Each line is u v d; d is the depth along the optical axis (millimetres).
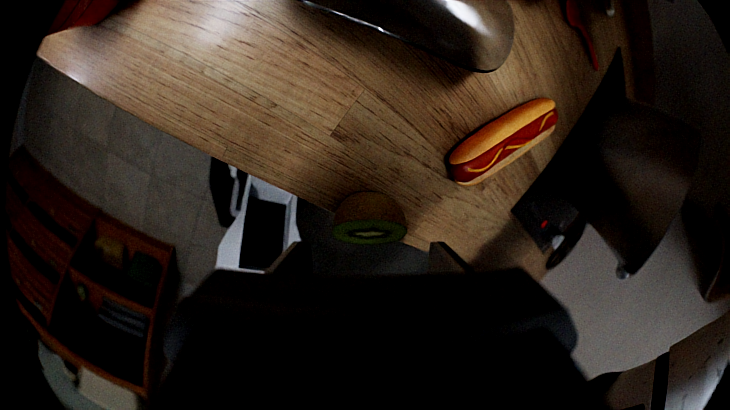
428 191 232
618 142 219
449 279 58
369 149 184
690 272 226
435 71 163
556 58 188
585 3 146
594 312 470
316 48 127
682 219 295
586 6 149
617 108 225
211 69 107
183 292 1143
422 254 1874
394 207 179
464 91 181
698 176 200
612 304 433
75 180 490
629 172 204
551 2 142
